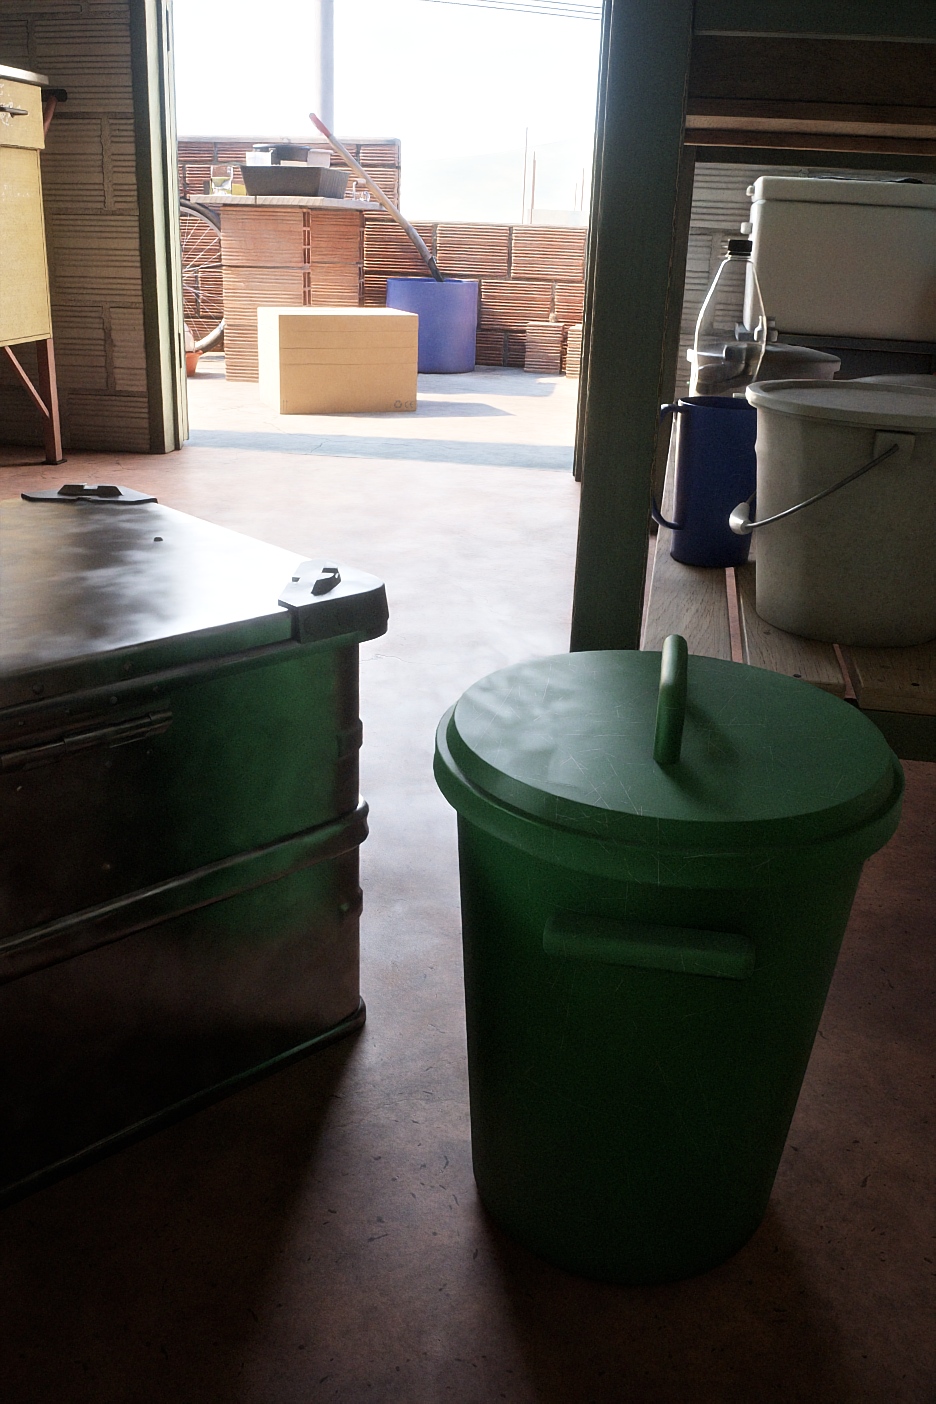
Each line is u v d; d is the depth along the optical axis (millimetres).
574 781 581
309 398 3756
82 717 661
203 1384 621
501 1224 720
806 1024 641
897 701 934
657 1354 649
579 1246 680
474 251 5075
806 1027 643
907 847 1215
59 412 3078
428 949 1016
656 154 814
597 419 888
